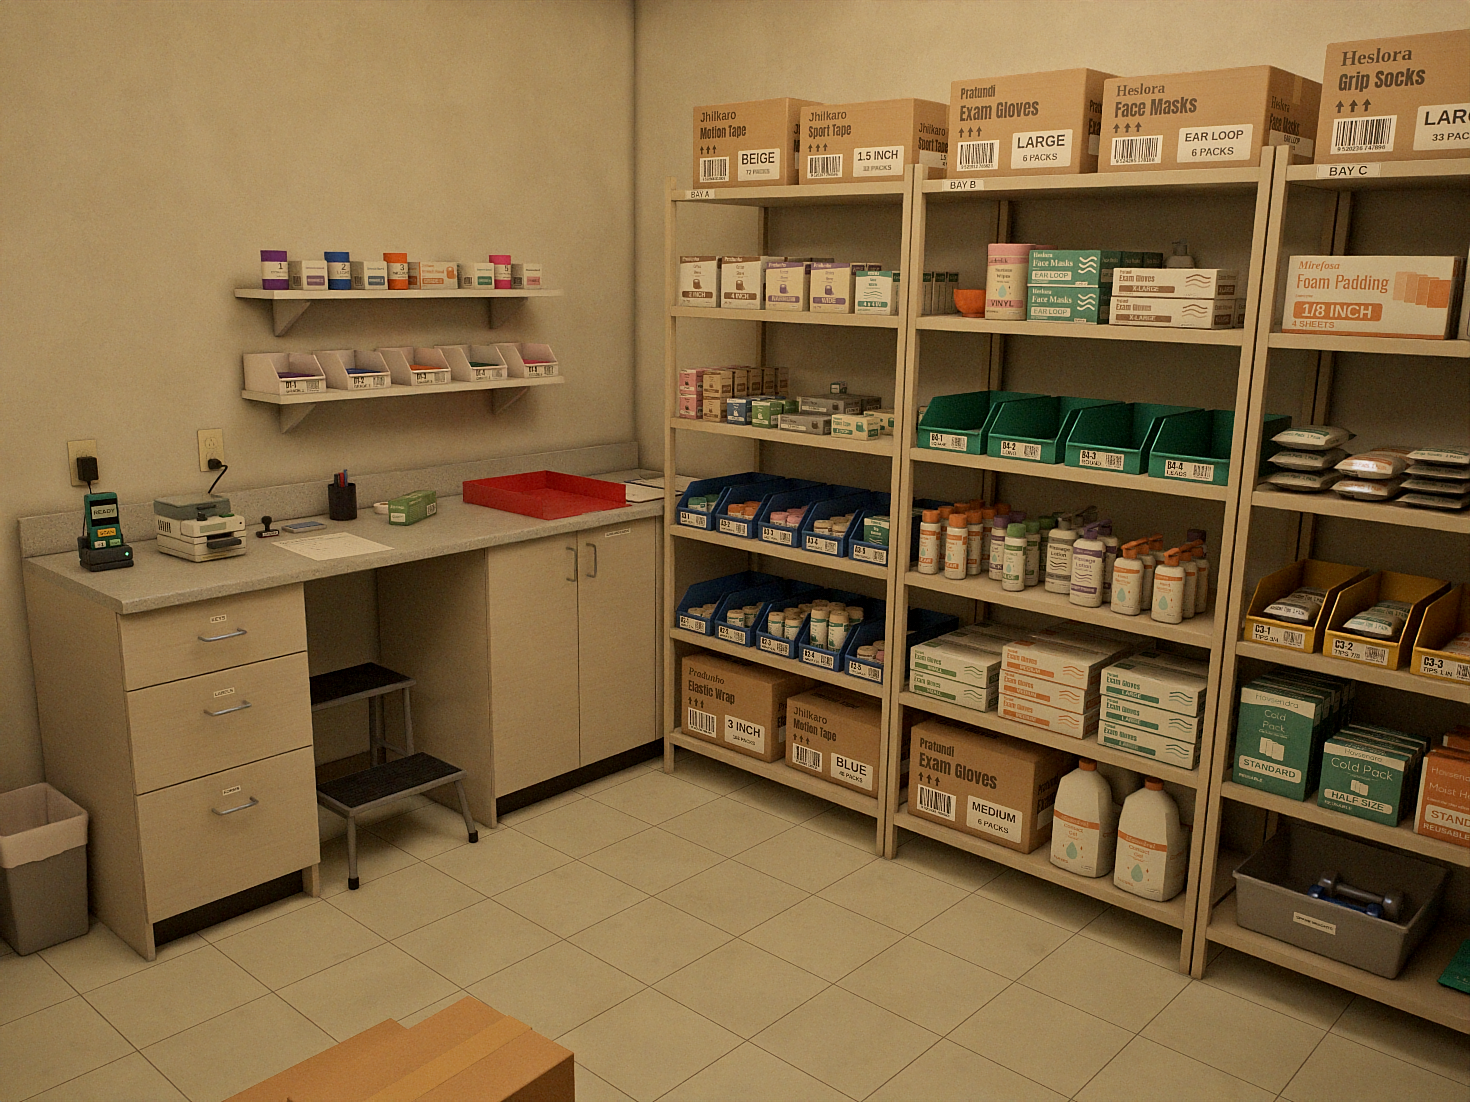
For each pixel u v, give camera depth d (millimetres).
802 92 3973
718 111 3671
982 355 3627
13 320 3109
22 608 3229
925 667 3440
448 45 3884
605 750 4026
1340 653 2699
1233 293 2839
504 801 3841
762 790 4055
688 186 4357
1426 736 3029
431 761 3682
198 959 3033
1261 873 3082
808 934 3186
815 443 3547
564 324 4394
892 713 3506
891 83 3750
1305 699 2780
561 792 4012
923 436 3326
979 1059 2693
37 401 3178
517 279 4019
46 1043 2703
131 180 3261
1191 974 3019
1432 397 2910
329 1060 2004
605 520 3831
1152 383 3352
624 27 4384
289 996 2886
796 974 3005
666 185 3778
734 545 3818
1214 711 2880
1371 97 2526
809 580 4261
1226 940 2948
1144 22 3222
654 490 4222
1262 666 3270
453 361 3944
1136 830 3090
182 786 2992
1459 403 2875
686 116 4314
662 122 4393
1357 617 2719
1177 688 2961
